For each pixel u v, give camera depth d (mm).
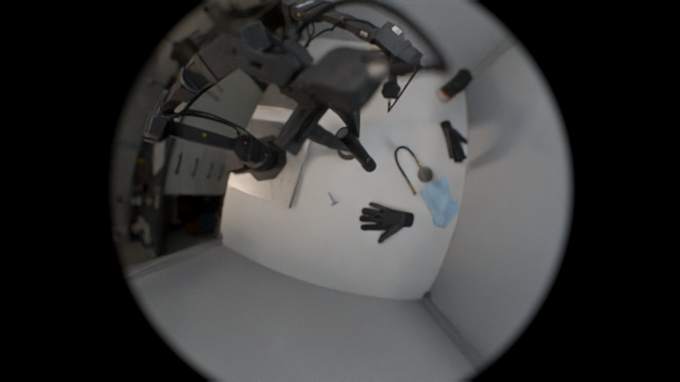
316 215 553
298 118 148
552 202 127
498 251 282
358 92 71
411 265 543
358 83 66
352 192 557
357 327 338
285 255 546
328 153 564
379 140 566
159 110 90
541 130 159
